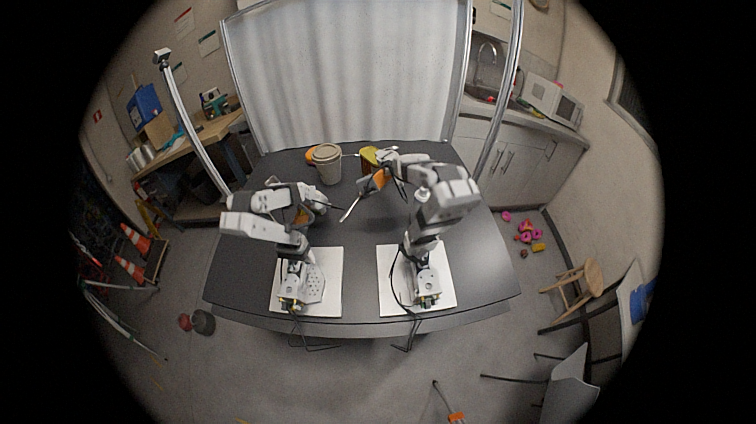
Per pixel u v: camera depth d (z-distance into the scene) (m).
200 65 0.682
